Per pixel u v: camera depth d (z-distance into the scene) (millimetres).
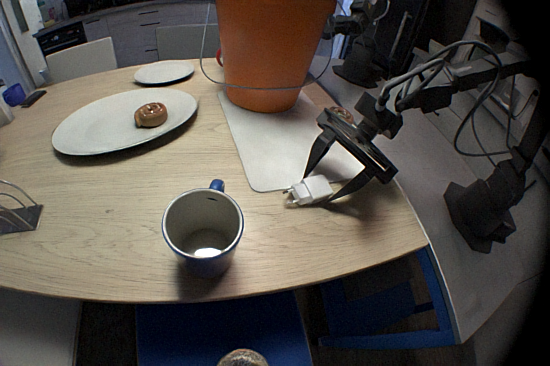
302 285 246
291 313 446
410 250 251
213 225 281
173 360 385
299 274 251
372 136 237
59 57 845
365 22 385
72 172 373
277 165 365
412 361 547
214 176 357
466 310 174
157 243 285
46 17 2525
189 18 1718
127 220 307
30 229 289
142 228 299
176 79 560
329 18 439
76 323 434
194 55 979
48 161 398
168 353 396
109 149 385
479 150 514
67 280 245
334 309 628
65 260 264
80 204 326
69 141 416
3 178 373
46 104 584
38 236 286
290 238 284
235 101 475
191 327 436
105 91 587
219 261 191
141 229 298
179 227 250
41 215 311
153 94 511
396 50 851
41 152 420
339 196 285
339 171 355
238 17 300
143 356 388
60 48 1694
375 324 564
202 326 438
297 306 457
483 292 179
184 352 398
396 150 428
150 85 586
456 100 598
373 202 314
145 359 383
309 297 853
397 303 595
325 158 375
